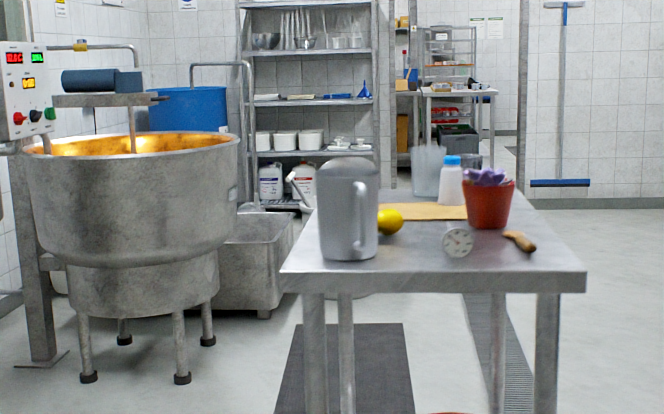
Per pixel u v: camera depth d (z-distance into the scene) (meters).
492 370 1.921
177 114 5.183
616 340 3.117
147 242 2.568
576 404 2.567
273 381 2.823
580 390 2.671
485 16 10.420
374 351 3.066
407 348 3.100
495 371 1.916
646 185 5.597
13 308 3.729
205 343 3.183
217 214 2.734
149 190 2.527
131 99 2.785
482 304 3.613
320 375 1.277
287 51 5.207
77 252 2.582
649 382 2.718
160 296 2.710
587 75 5.474
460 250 1.246
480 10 10.409
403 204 1.691
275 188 5.577
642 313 3.423
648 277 3.954
